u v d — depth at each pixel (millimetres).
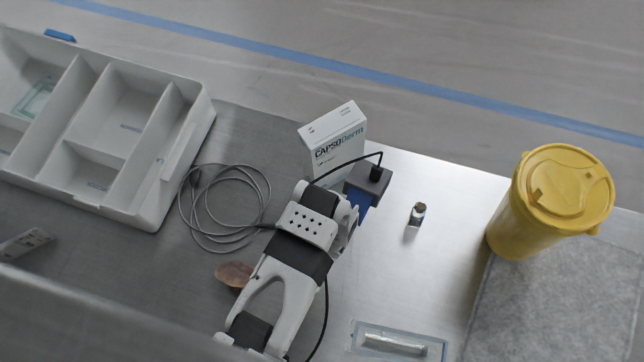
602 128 1788
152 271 723
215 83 1938
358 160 504
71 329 82
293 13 2061
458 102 1858
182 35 2040
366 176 536
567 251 707
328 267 468
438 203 746
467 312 681
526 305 680
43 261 736
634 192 1687
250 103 1895
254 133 808
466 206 742
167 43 2027
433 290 695
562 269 697
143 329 82
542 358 652
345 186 535
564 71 1893
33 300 84
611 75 1877
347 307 691
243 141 803
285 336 427
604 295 680
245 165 780
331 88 1906
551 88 1865
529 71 1899
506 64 1916
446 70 1917
